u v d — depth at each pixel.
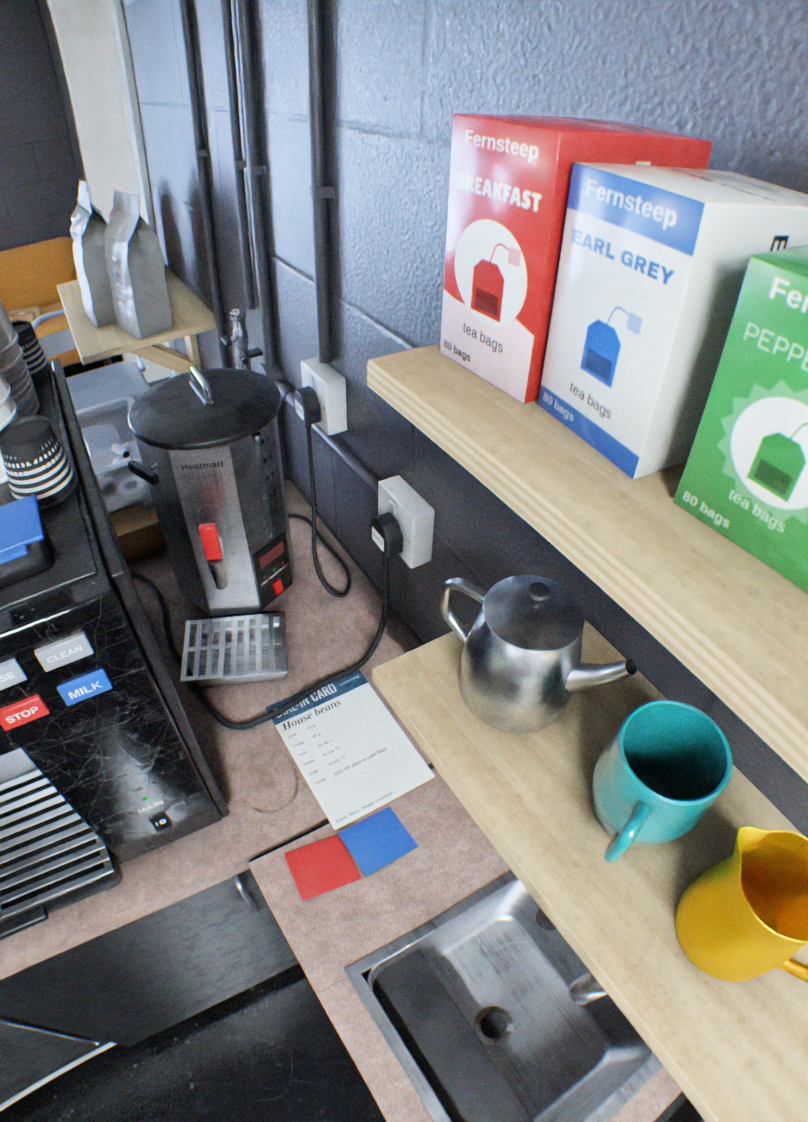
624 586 0.223
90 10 2.182
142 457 0.807
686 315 0.211
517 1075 0.619
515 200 0.253
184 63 0.995
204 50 0.890
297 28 0.624
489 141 0.249
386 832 0.726
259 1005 1.249
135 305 1.197
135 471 0.778
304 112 0.686
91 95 2.382
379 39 0.512
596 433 0.272
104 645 0.440
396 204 0.600
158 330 1.272
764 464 0.207
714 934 0.319
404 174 0.568
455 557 0.763
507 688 0.447
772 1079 0.292
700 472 0.232
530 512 0.258
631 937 0.360
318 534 1.125
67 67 2.264
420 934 0.633
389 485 0.797
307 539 1.123
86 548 0.445
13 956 0.576
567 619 0.438
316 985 0.587
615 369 0.248
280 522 0.918
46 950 0.598
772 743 0.180
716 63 0.280
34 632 0.398
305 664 0.918
